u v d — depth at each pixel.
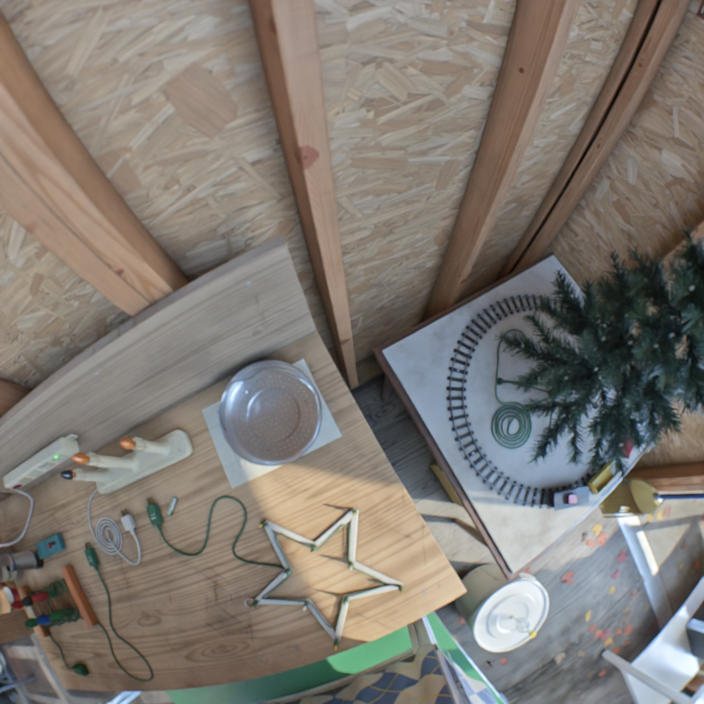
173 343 0.454
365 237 0.681
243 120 0.324
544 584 1.068
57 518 0.517
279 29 0.185
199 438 0.609
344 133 0.418
